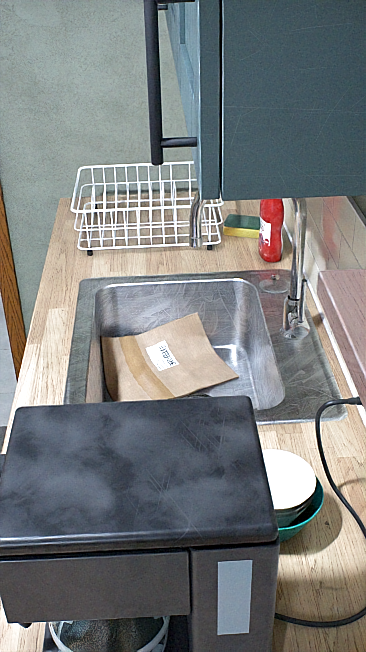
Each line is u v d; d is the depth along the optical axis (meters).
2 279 2.245
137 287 1.633
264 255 1.698
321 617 0.899
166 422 0.730
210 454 0.689
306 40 0.599
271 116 0.633
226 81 0.615
